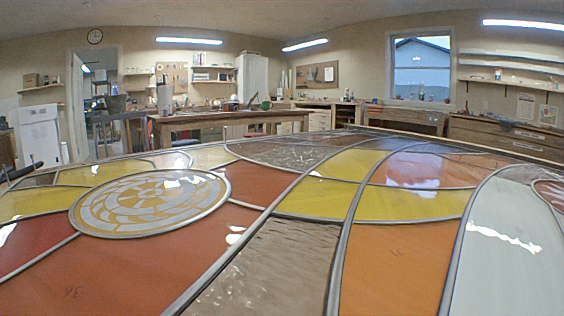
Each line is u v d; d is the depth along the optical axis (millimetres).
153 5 2392
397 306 84
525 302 57
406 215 171
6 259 72
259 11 3103
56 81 2254
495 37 1744
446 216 158
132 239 133
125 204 184
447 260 109
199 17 3149
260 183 251
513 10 1399
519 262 86
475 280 86
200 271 111
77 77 2864
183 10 2768
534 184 210
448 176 267
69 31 2248
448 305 75
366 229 155
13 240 92
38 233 112
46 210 148
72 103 2709
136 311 77
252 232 151
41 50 2012
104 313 70
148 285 95
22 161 1599
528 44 1399
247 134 2779
